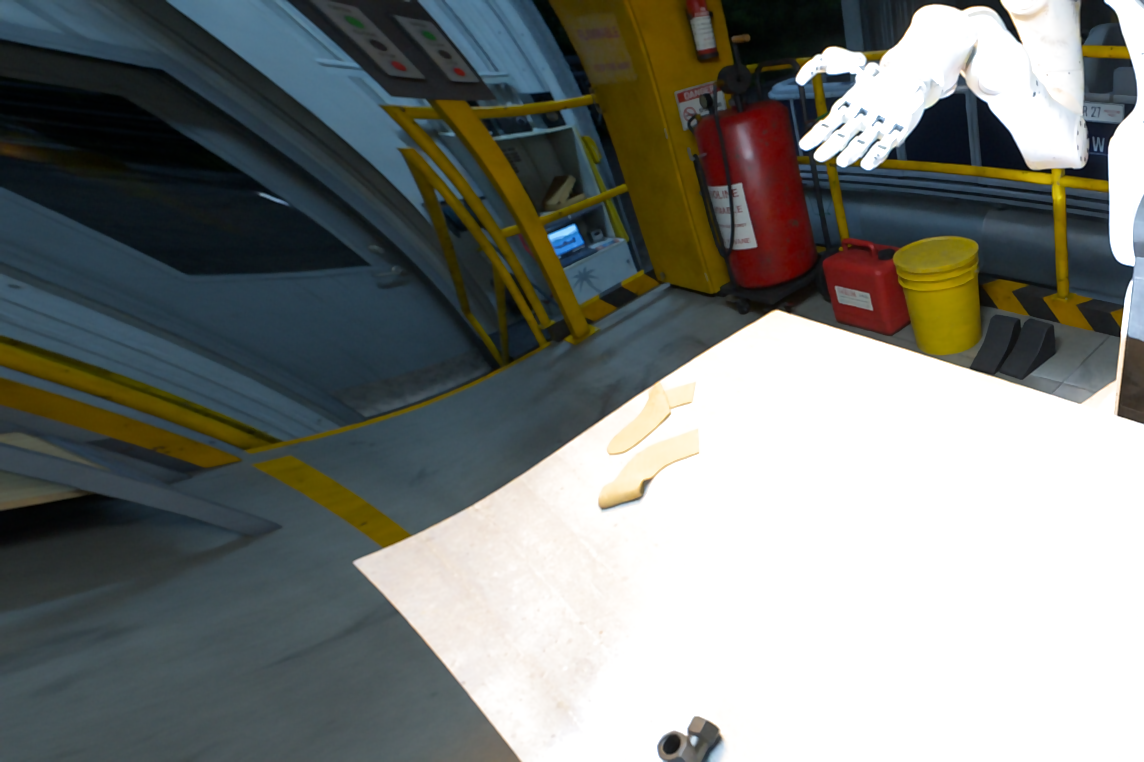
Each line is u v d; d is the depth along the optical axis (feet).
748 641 1.956
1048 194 12.819
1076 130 3.180
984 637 2.023
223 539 5.228
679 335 8.466
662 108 7.215
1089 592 2.173
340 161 11.650
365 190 11.930
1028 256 13.783
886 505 2.480
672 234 8.728
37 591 4.856
